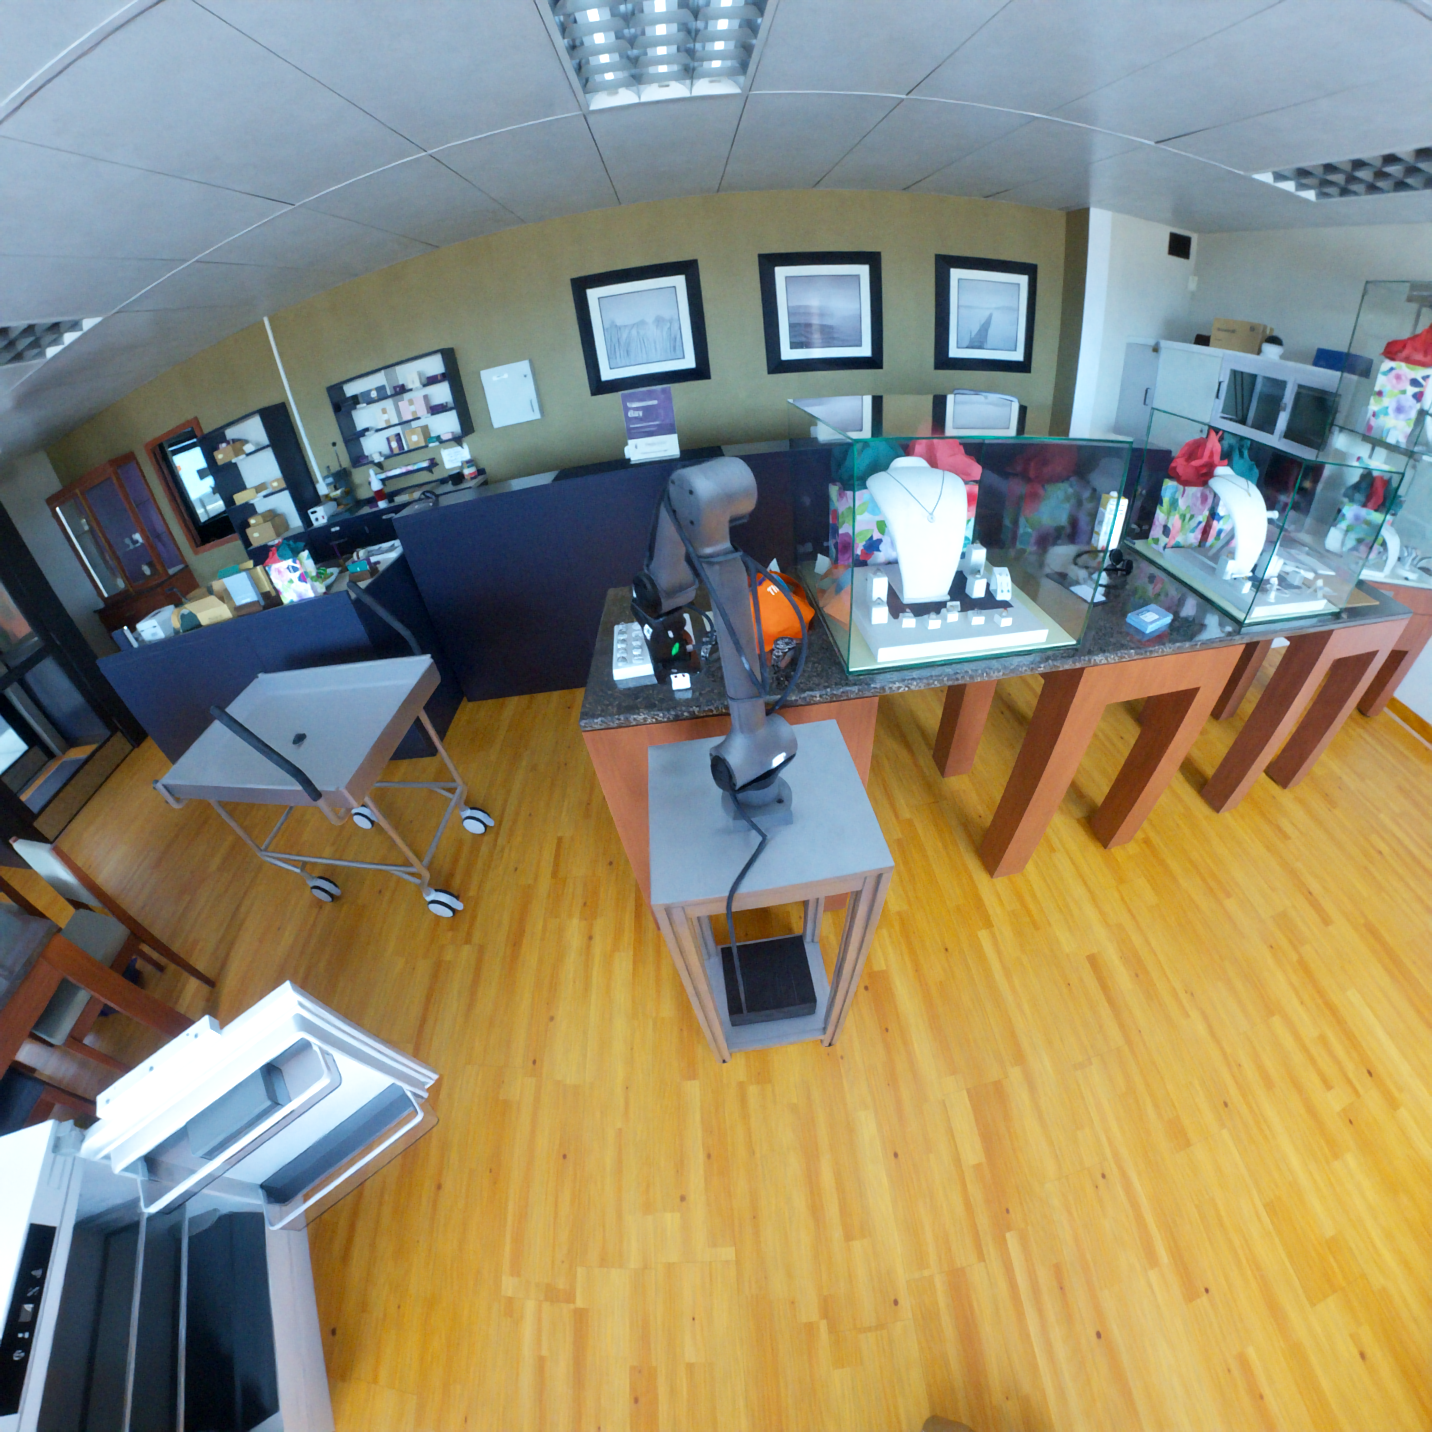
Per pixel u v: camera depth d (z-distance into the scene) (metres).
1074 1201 0.763
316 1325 0.609
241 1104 0.578
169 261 1.173
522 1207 0.920
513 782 2.185
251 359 2.650
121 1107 0.470
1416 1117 0.547
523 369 2.937
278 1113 0.599
